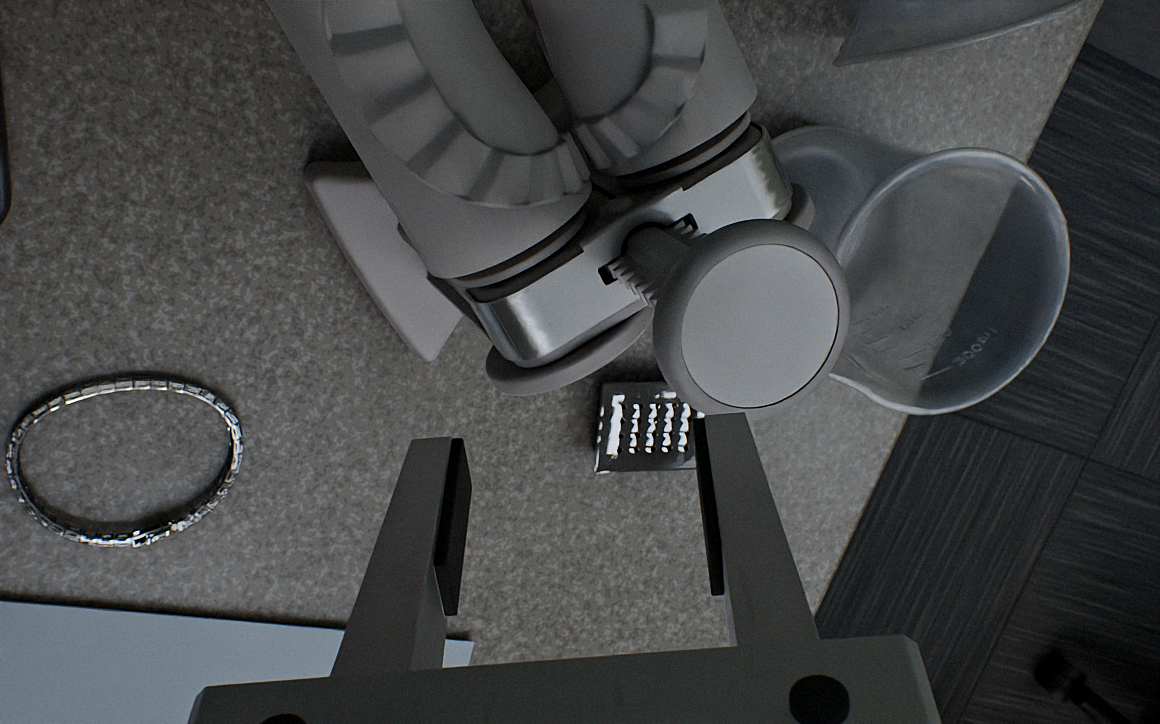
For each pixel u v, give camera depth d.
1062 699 1.751
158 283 0.375
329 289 0.390
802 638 0.169
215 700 0.140
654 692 0.135
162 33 0.354
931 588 1.687
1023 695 1.796
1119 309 1.641
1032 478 1.682
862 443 0.468
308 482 0.407
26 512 0.383
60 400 0.372
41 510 0.380
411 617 0.180
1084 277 1.608
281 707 0.138
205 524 0.401
